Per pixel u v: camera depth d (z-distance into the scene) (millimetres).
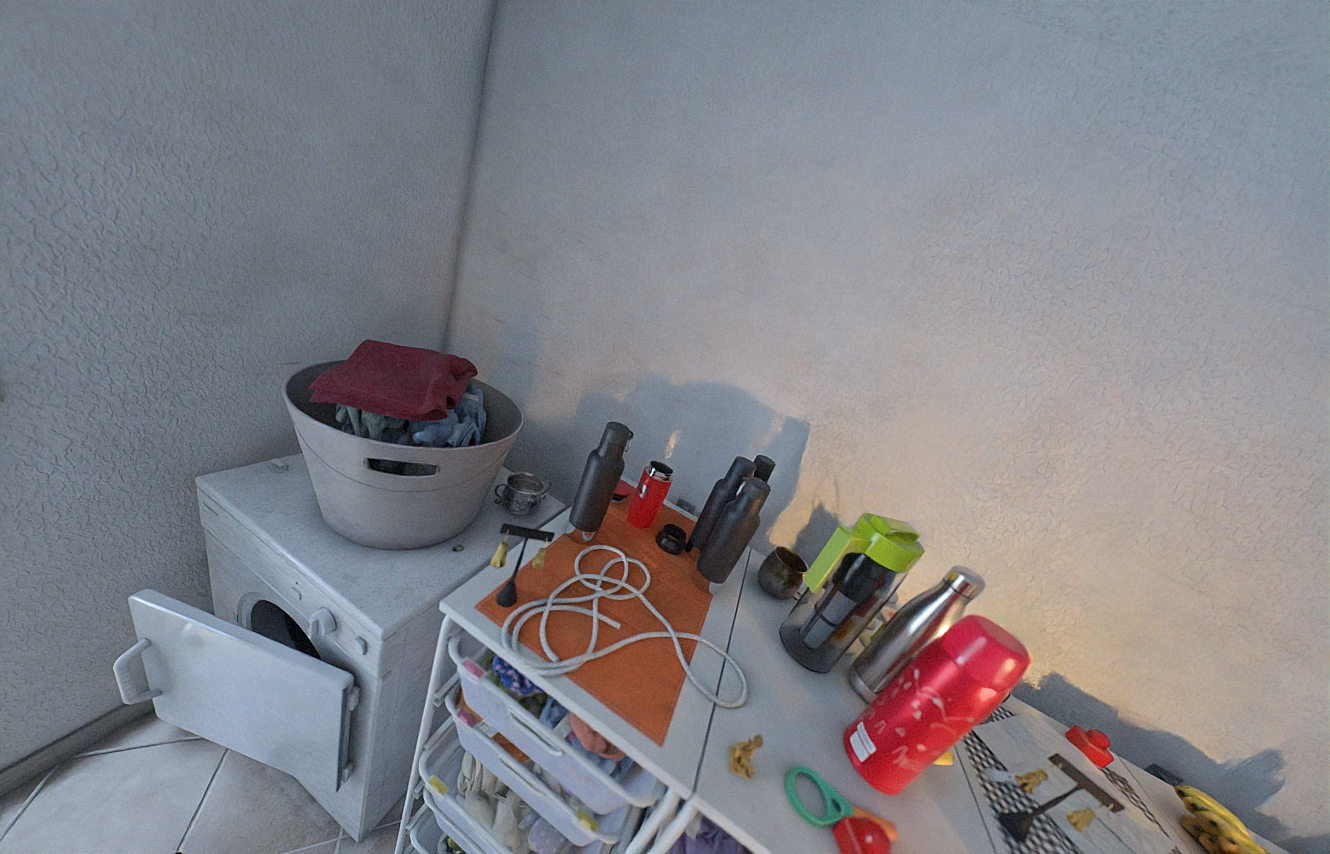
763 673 649
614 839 562
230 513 774
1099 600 843
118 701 988
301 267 912
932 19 723
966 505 895
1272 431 688
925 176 781
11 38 517
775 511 1072
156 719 1048
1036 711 828
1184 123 642
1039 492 837
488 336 1303
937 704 482
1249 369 681
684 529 957
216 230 763
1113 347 739
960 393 847
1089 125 682
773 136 862
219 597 920
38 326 636
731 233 943
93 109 592
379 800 958
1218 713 813
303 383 761
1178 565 780
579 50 972
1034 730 767
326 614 709
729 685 604
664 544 843
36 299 623
